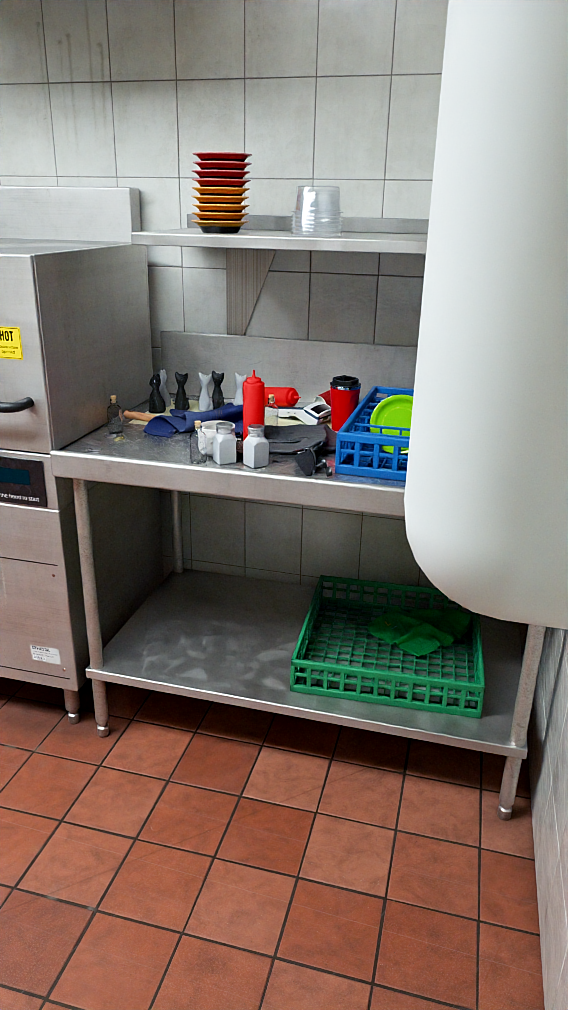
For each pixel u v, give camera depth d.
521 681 1.736
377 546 2.459
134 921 1.615
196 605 2.398
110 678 2.052
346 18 1.923
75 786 1.980
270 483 1.672
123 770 2.040
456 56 0.259
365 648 2.173
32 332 1.715
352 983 1.492
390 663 2.090
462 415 0.287
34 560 1.961
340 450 1.710
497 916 1.638
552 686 1.822
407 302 2.146
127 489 2.260
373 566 2.490
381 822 1.882
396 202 2.054
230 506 2.549
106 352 2.037
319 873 1.735
